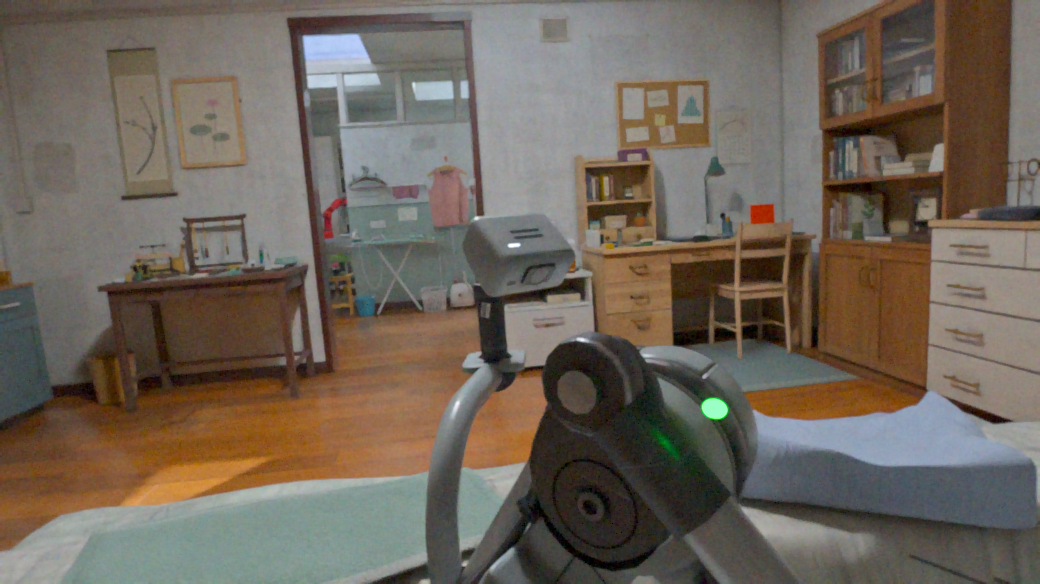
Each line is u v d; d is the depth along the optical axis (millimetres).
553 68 3857
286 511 682
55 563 612
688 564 161
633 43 3902
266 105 3658
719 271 4139
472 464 2317
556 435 162
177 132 3610
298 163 3728
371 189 6370
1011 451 548
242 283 3272
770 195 4167
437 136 6387
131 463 2533
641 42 3908
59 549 644
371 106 8573
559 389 141
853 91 3006
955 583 563
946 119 2399
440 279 6593
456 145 6426
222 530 644
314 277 3833
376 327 5479
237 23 3573
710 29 3957
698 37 3954
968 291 2228
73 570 559
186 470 2425
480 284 518
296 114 3688
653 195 3831
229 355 3827
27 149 3507
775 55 4039
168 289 3224
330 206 8124
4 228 3547
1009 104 2425
